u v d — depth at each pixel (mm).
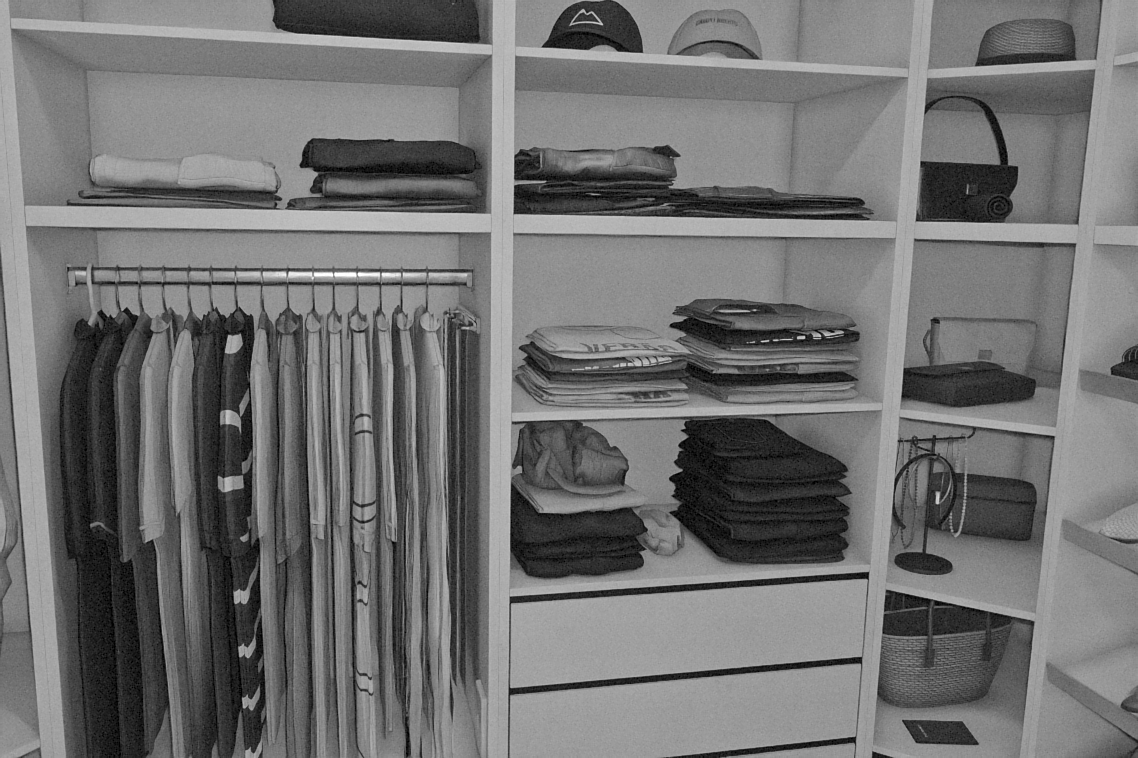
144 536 1511
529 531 1753
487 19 1591
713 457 1922
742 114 2116
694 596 1794
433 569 1662
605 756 1812
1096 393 1605
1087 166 1602
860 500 1898
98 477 1490
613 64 1627
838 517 1865
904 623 2181
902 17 1724
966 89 1855
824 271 2019
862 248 1871
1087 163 1601
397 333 1796
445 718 1700
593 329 1934
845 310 1939
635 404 1723
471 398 1880
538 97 2014
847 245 1926
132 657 1680
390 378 1587
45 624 1550
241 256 1940
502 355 1637
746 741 1874
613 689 1791
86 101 1817
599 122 2050
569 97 2028
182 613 1703
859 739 1931
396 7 1528
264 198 1614
